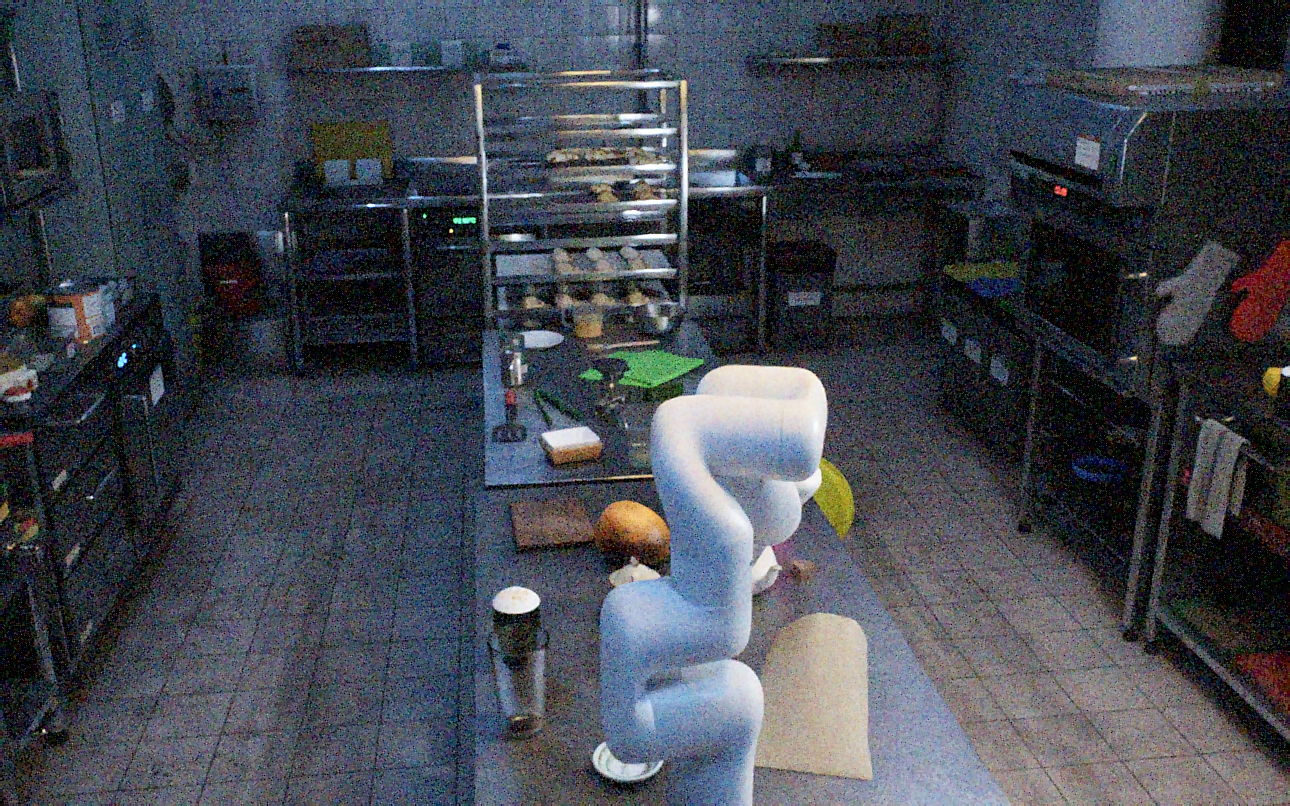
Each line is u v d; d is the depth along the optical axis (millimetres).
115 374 3709
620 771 1651
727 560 1215
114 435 3705
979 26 6215
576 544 2311
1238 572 3530
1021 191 5698
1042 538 4333
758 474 1239
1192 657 3577
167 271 5314
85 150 4515
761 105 6667
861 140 6793
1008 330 4843
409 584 4072
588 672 1901
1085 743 3189
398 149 6526
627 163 6603
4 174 3524
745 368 1357
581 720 1779
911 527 4432
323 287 6722
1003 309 4874
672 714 1256
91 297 3641
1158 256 3266
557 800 1608
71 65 4415
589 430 2766
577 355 3473
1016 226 5539
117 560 3674
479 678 1889
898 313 7153
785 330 6473
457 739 3246
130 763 3167
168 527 4521
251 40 6265
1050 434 4195
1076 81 3666
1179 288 3263
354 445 5282
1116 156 3194
